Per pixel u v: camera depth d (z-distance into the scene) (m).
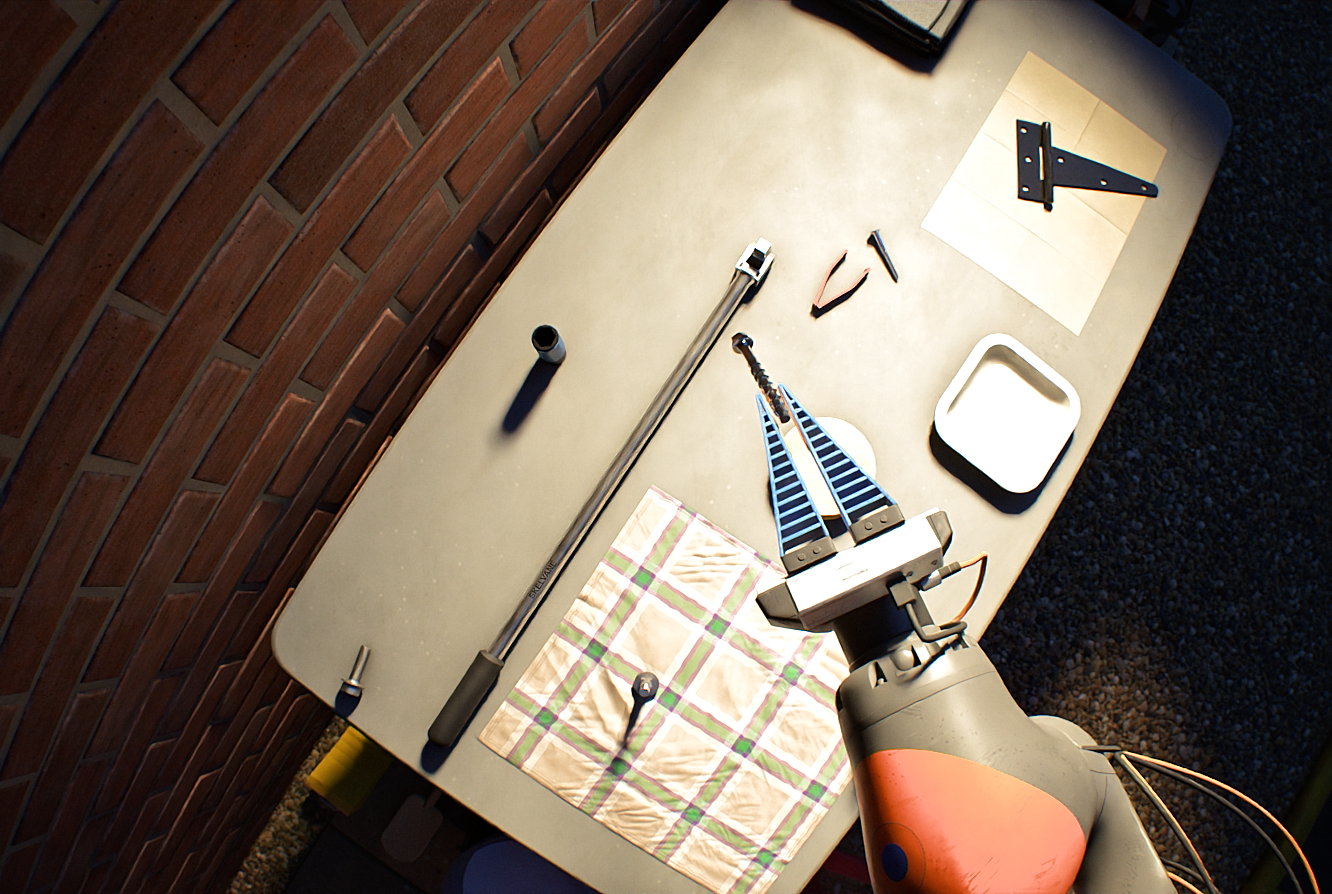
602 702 0.882
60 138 0.355
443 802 1.586
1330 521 1.612
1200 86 0.957
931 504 0.900
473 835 1.462
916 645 0.509
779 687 0.881
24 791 0.634
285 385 0.750
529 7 0.710
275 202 0.579
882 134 0.950
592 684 0.884
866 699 0.508
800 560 0.586
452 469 0.914
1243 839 1.532
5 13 0.273
